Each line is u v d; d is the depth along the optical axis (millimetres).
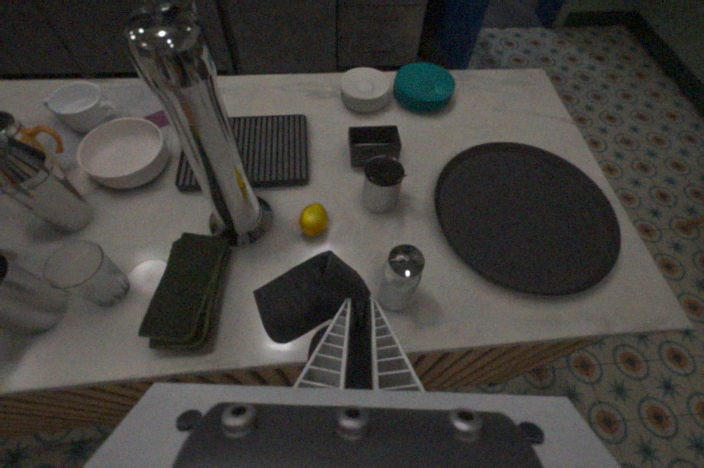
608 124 2253
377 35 2037
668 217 1904
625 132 2222
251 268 654
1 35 1853
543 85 958
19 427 1072
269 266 657
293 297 290
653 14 2621
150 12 365
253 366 570
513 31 2740
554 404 105
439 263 675
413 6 1920
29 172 551
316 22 1905
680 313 645
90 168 720
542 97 932
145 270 643
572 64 2557
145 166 693
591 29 2797
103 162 749
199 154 494
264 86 908
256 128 826
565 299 649
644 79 2501
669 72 2520
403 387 145
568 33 2757
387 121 861
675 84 2484
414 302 634
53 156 764
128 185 705
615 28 2816
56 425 1096
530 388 1442
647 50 2672
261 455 62
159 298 571
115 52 1974
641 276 679
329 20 1903
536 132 865
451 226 713
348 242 689
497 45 2637
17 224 680
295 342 591
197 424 68
